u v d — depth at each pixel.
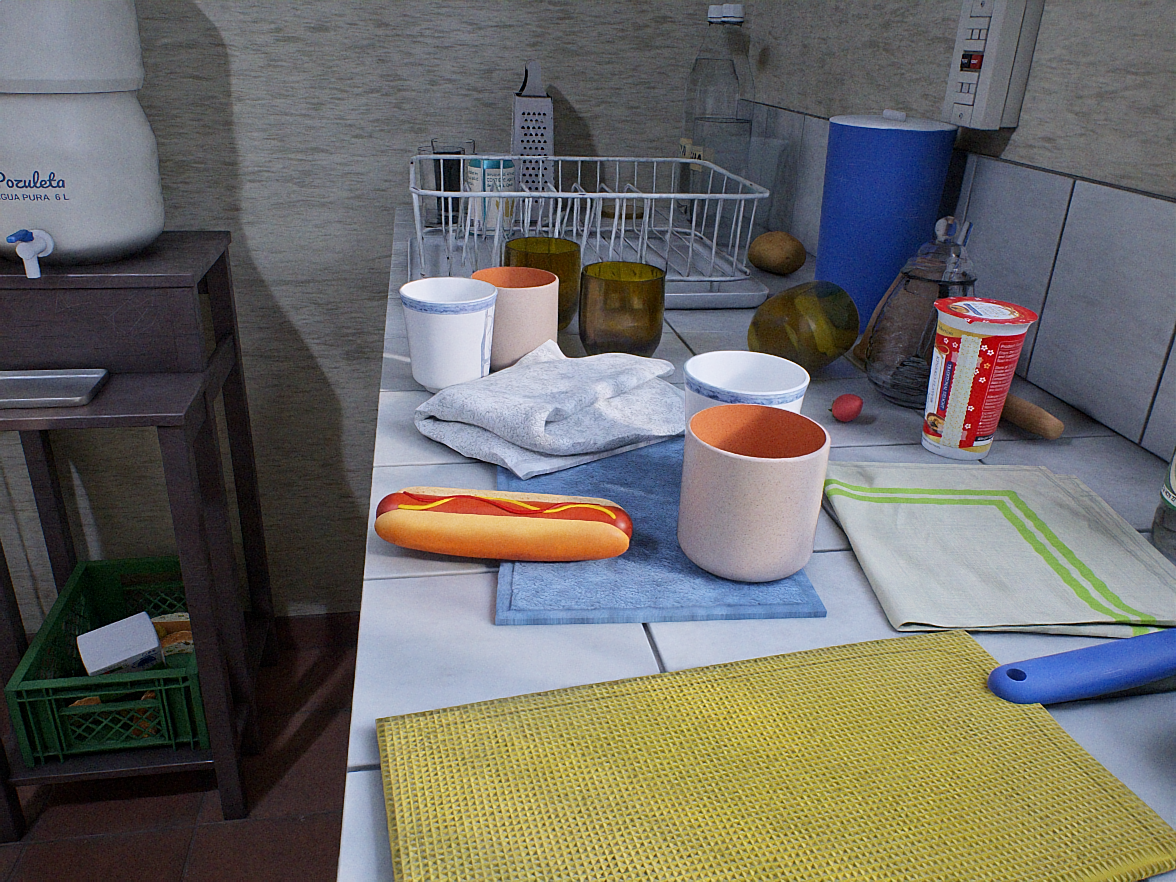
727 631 0.478
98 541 1.711
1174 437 0.681
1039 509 0.607
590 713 0.406
